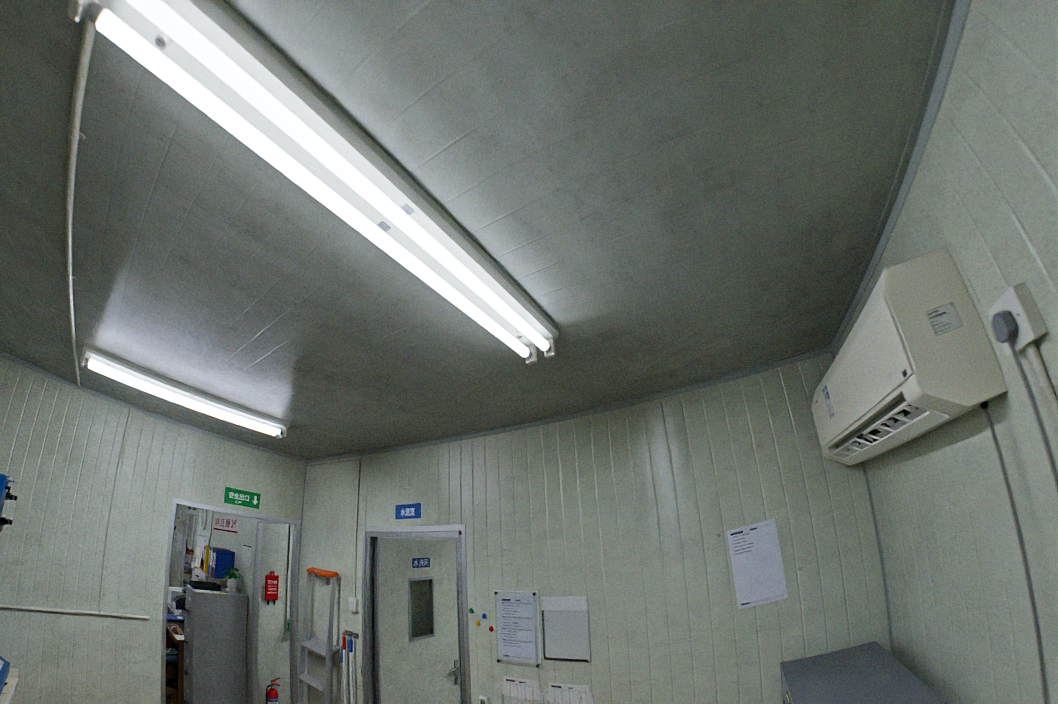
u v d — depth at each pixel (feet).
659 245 2.741
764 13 1.252
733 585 4.200
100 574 4.627
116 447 5.700
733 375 5.108
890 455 2.951
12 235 1.715
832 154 1.862
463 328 3.769
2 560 2.929
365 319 3.541
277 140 1.662
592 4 1.331
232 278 2.808
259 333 3.680
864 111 1.552
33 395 4.166
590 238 2.680
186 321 3.348
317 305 3.278
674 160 2.058
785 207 2.315
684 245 2.734
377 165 1.930
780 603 3.784
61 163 1.413
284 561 12.126
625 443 5.715
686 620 4.358
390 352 4.185
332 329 3.679
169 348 3.884
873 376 2.168
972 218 1.284
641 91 1.689
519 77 1.640
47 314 2.859
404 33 1.408
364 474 8.764
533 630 5.399
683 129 1.866
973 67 0.927
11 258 1.926
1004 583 1.143
